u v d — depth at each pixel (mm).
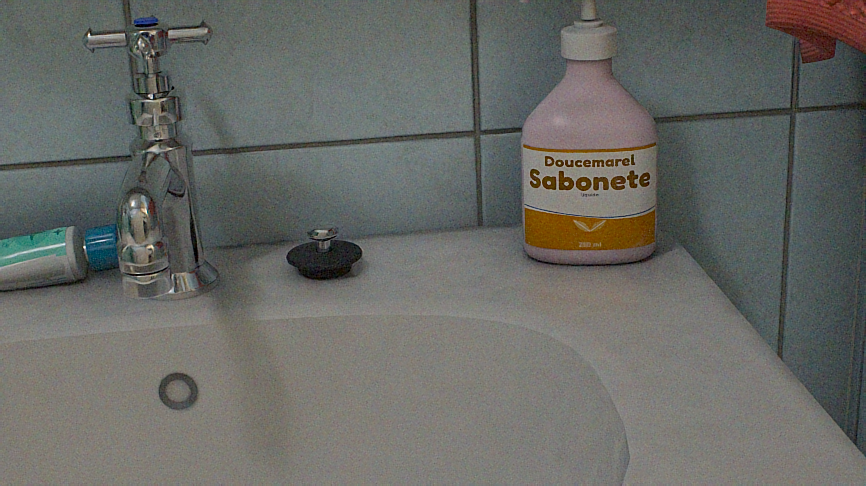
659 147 793
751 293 835
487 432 676
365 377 686
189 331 676
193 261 706
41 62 732
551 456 644
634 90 778
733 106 789
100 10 726
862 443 855
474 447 680
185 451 690
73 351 671
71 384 675
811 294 840
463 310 672
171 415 686
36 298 710
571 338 632
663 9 763
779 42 778
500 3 751
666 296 673
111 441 685
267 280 721
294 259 719
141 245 580
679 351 609
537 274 711
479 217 797
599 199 703
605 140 692
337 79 755
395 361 683
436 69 760
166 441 688
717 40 773
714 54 776
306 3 738
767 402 556
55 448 680
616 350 613
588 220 707
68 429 680
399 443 692
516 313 663
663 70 776
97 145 753
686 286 685
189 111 752
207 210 774
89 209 765
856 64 789
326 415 692
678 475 501
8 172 752
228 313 680
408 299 686
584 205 705
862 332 842
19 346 665
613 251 713
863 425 851
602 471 577
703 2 764
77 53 733
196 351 679
